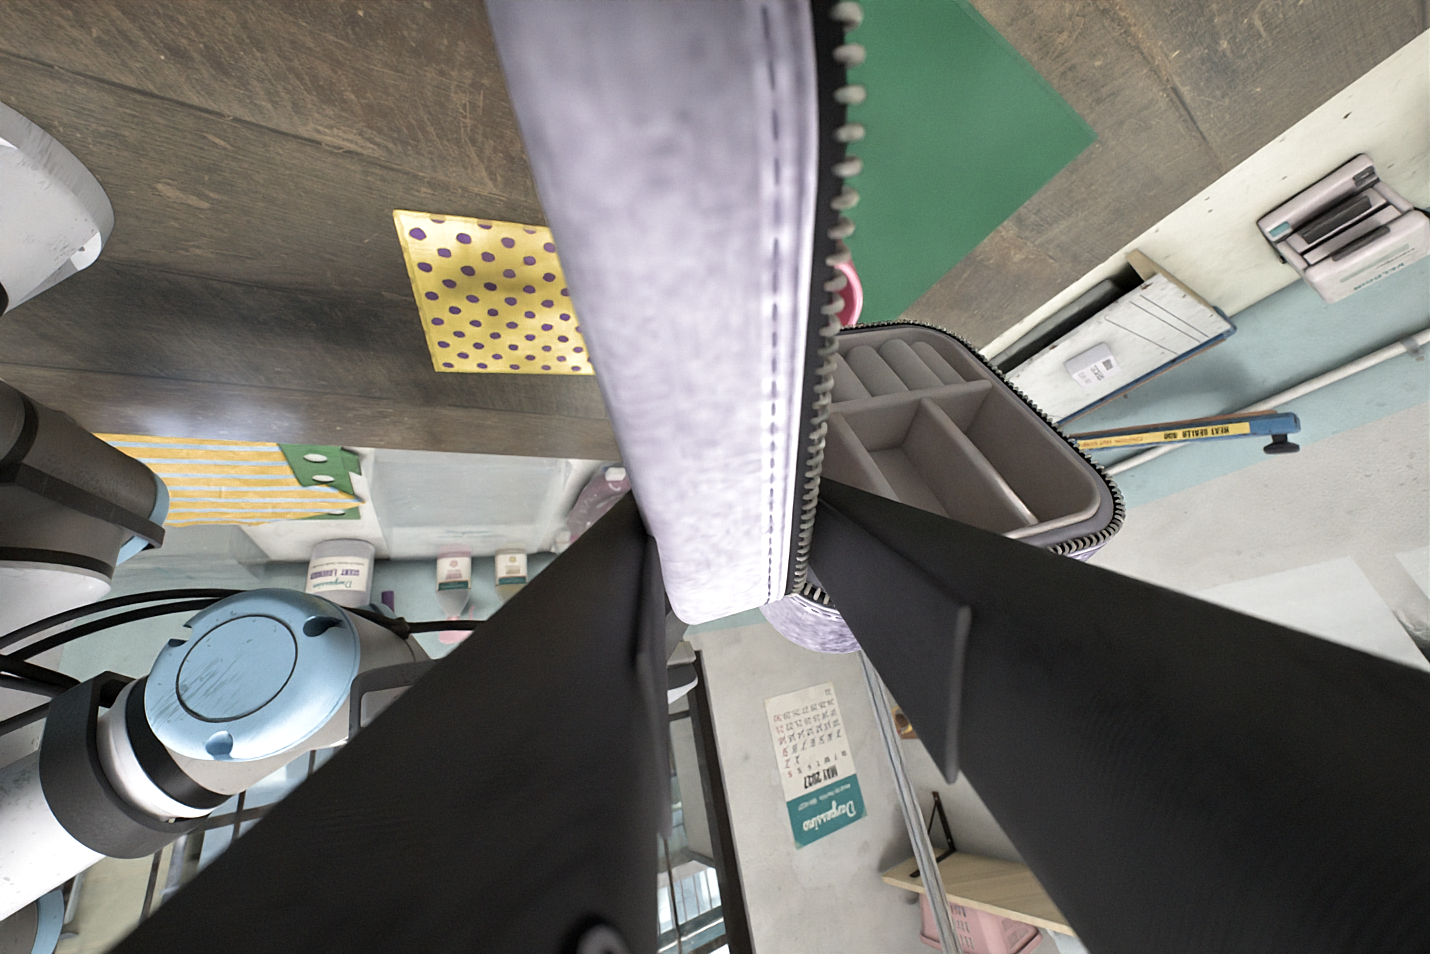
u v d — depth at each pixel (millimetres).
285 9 225
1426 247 655
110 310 343
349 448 762
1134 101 365
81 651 896
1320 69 368
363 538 1087
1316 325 878
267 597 181
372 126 279
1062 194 440
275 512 877
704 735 1427
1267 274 858
